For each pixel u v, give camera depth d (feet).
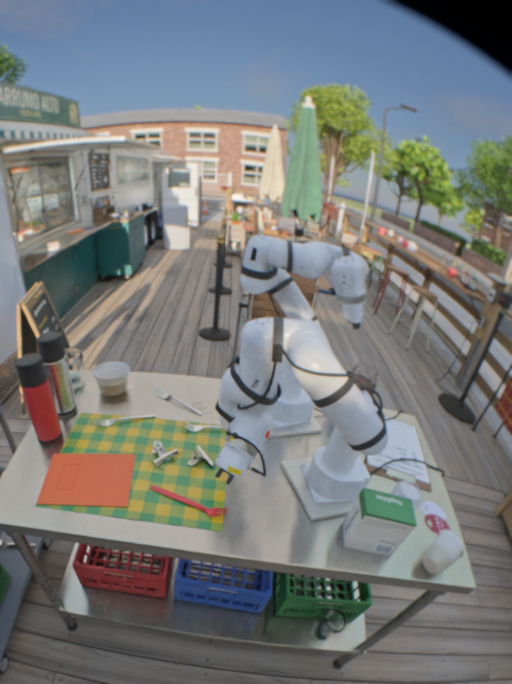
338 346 10.105
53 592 4.214
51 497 2.940
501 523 5.895
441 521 2.658
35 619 5.315
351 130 20.435
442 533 2.340
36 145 5.078
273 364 2.018
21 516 2.862
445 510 2.733
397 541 2.340
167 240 17.360
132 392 3.774
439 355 10.484
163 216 16.077
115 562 4.862
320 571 2.511
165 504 2.867
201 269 14.956
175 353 9.726
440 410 8.239
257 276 2.444
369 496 2.309
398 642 4.756
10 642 5.103
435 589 2.403
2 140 5.103
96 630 5.198
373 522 2.272
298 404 3.136
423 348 10.685
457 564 2.405
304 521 2.726
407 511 2.220
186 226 16.618
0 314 7.339
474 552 5.544
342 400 1.781
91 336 10.542
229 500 2.870
